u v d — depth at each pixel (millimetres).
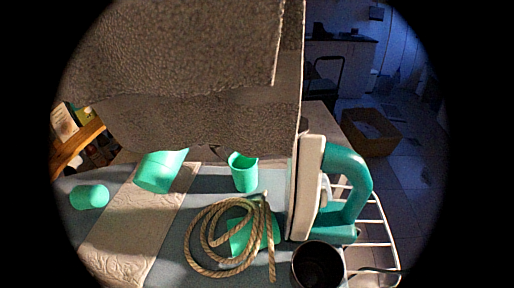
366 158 1715
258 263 344
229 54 105
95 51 102
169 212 448
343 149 239
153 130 189
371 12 2233
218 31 96
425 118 2172
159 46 97
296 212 269
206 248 364
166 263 352
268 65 98
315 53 2343
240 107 148
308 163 239
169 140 191
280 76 133
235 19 91
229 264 346
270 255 302
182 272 338
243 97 141
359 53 2237
